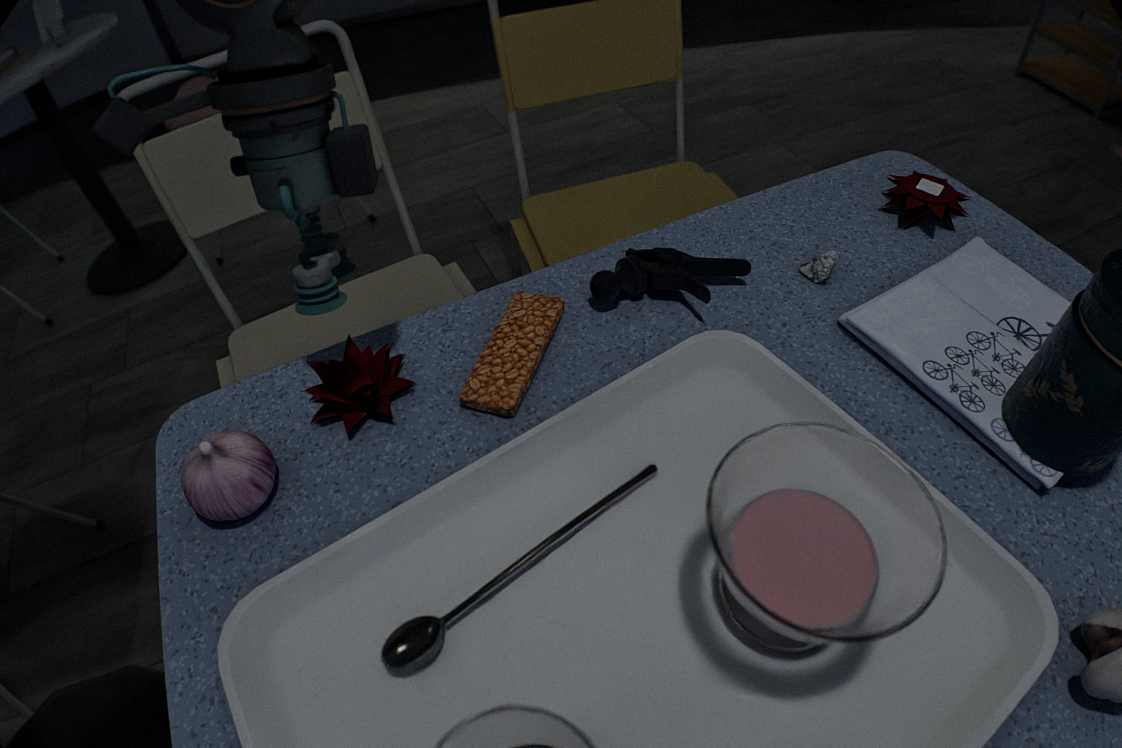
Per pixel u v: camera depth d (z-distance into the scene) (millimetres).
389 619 322
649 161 2012
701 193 1057
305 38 303
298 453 404
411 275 962
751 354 411
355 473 390
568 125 2223
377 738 282
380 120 2383
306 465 397
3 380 1557
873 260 493
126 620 1074
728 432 387
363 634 318
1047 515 332
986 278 454
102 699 739
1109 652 257
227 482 349
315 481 388
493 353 433
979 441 370
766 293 475
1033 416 331
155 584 1123
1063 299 433
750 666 293
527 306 464
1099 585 300
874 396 401
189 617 330
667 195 1060
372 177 331
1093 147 1988
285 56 271
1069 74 2300
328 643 315
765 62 2520
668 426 394
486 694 294
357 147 316
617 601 321
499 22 910
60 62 1221
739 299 472
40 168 2529
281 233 1896
